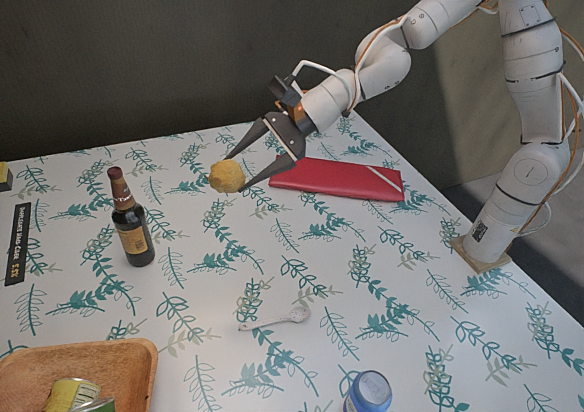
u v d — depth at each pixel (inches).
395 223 41.81
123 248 33.77
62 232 37.73
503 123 94.29
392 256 38.31
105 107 50.00
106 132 52.28
